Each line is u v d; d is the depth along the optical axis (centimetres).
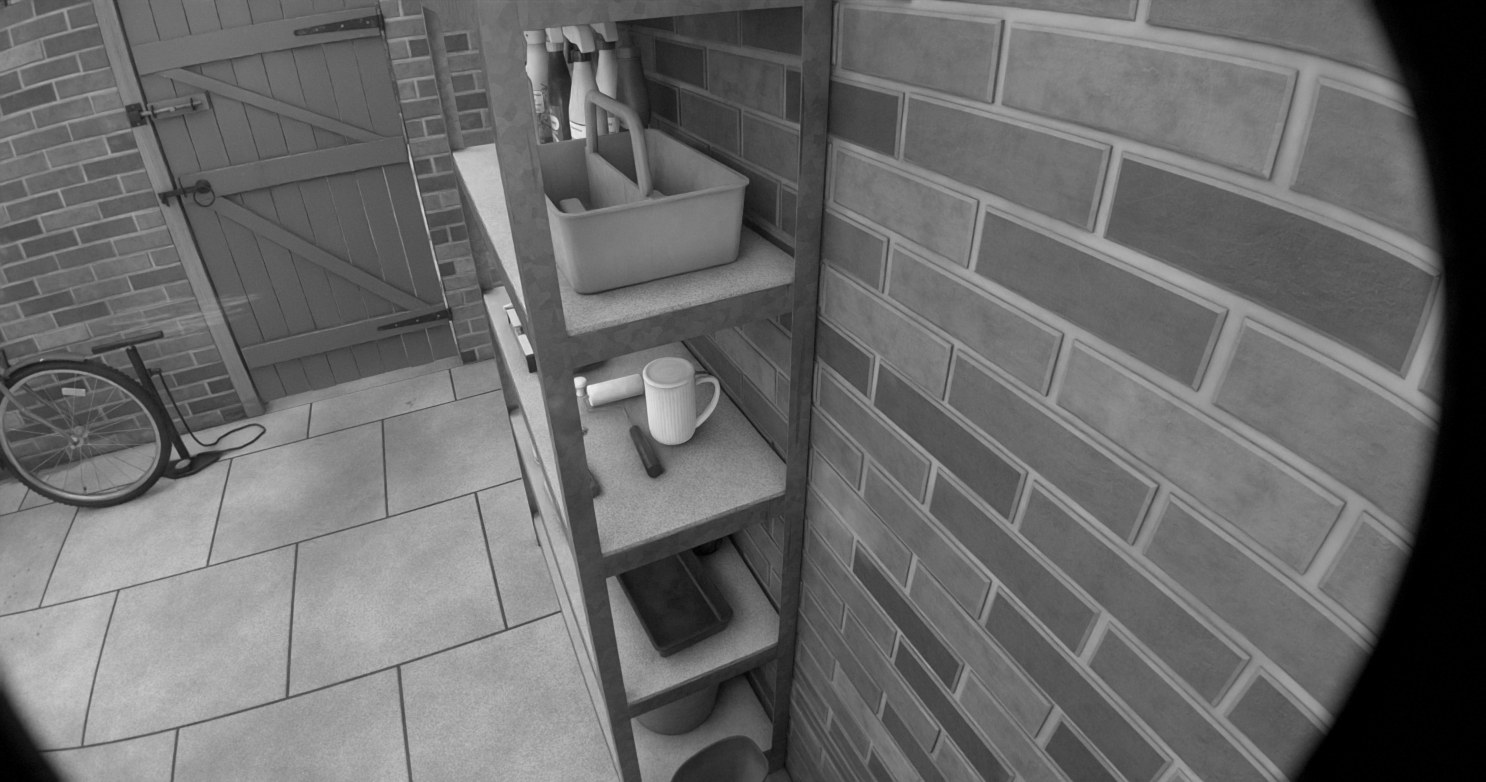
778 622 122.3
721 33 92.7
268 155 237.8
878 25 62.5
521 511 222.4
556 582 181.4
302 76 230.8
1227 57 34.8
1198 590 43.8
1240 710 41.2
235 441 262.4
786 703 130.5
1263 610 39.0
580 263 77.6
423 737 154.6
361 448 255.6
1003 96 51.0
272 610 188.6
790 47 77.4
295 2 219.3
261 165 236.4
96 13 193.1
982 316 59.3
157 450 227.3
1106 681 53.6
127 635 178.6
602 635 98.4
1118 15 40.6
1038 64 47.2
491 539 212.0
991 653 68.0
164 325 246.4
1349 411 32.2
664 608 126.2
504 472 239.9
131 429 257.7
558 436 78.7
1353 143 29.2
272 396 278.6
